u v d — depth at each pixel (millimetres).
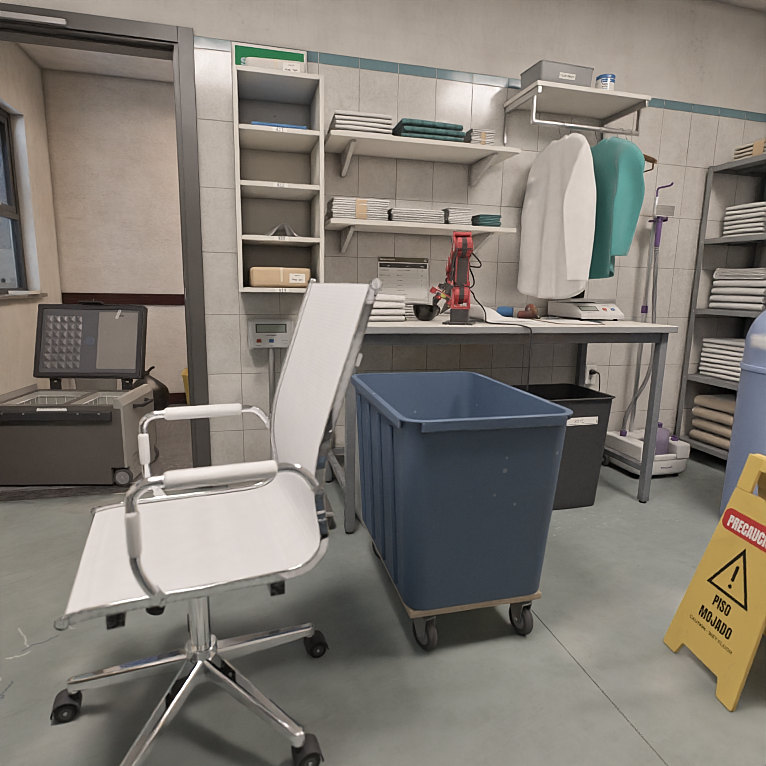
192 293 2538
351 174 2643
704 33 3001
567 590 1875
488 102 2754
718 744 1245
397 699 1364
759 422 2238
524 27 2729
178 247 4362
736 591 1410
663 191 3123
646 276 3075
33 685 1381
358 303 1088
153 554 1143
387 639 1595
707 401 3261
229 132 2465
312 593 1825
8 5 2149
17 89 3466
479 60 2701
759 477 1489
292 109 2507
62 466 2686
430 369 2950
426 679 1436
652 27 2913
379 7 2531
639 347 3145
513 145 2832
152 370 4487
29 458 2665
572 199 2416
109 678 1267
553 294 2694
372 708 1333
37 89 3809
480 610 1749
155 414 1386
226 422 2711
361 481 1957
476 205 2841
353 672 1456
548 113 2850
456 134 2438
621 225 2461
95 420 2631
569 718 1314
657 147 3059
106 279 4268
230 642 1335
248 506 1397
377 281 1030
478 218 2622
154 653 1512
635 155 2387
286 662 1489
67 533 2214
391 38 2572
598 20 2825
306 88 2296
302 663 1486
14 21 2165
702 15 2977
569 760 1196
